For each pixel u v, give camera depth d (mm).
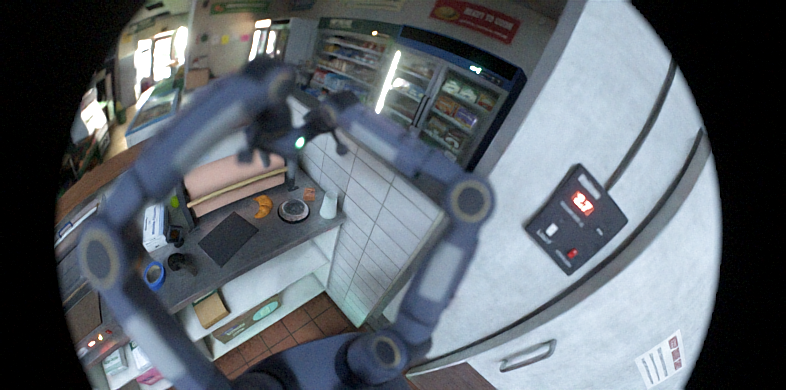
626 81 186
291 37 2928
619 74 192
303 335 1357
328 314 1530
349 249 1114
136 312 109
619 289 324
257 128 251
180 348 162
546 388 577
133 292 117
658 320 212
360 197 887
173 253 519
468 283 811
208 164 659
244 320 1034
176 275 511
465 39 1889
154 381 523
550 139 427
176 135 132
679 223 148
